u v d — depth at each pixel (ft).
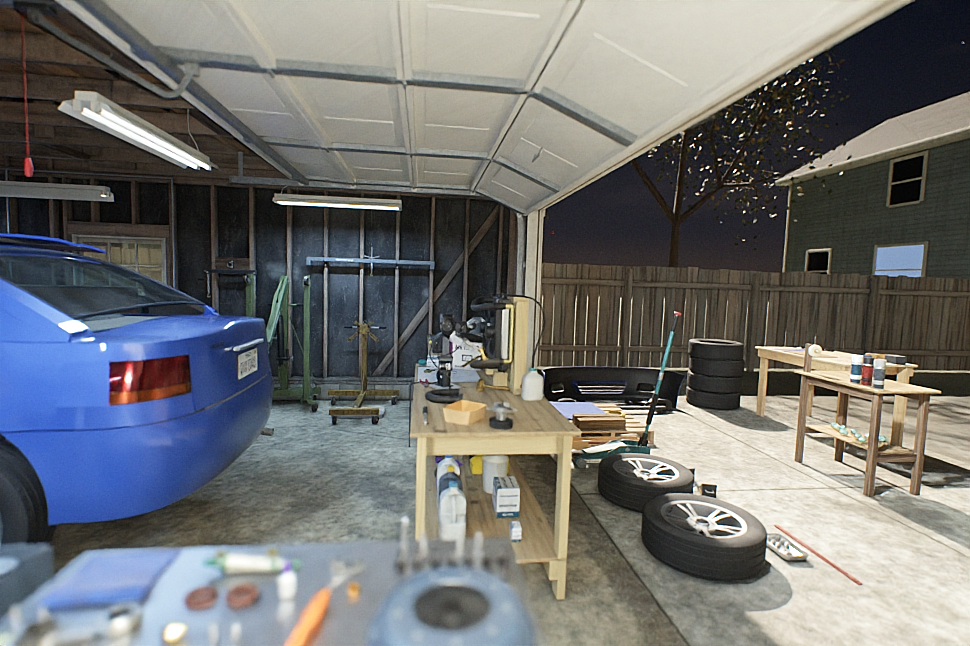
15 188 15.245
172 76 6.629
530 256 15.391
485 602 2.808
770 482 12.501
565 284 28.433
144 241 18.209
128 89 10.401
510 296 10.078
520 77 6.861
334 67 6.606
